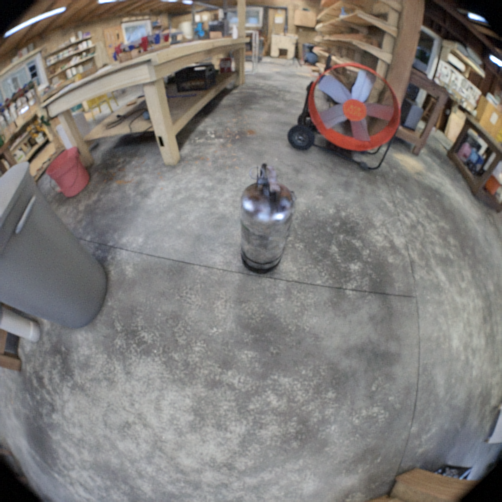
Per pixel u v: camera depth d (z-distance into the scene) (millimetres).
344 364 694
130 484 333
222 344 746
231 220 1057
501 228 1183
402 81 968
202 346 739
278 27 3999
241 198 616
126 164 1360
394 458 398
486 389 411
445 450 295
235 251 963
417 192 1269
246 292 861
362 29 1077
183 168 1292
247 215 598
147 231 1019
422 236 1037
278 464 475
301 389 651
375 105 987
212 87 1645
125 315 784
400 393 590
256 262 805
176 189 1182
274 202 535
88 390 574
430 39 1445
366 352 713
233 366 702
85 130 1396
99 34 1859
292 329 780
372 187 1243
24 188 325
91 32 1606
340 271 913
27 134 1063
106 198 1165
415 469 296
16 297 340
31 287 391
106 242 981
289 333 771
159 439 513
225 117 1732
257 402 628
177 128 1258
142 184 1219
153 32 3447
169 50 646
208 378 673
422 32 1372
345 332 765
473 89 1237
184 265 921
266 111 1827
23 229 335
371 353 708
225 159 1338
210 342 749
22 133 1547
